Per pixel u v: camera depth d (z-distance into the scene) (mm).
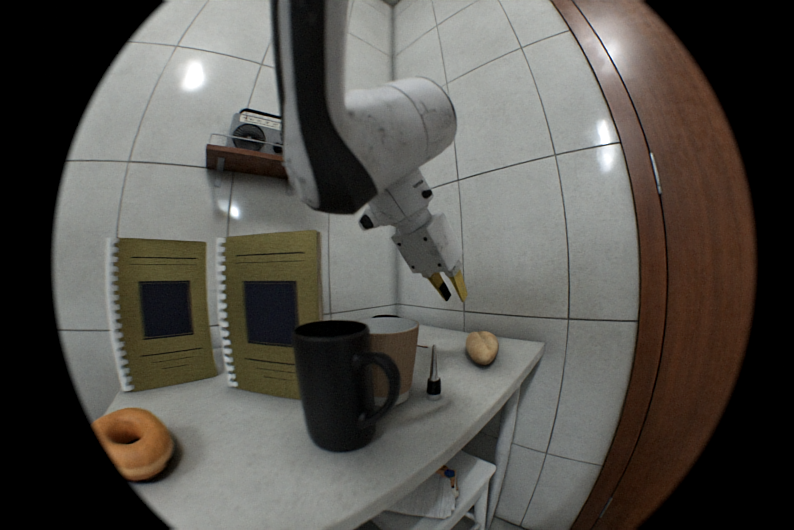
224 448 155
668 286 295
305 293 290
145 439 89
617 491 272
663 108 255
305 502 117
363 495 133
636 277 351
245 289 291
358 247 781
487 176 622
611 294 392
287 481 136
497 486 451
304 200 193
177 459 112
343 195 169
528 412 512
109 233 267
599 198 409
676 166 263
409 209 291
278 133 508
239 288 291
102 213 249
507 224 584
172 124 359
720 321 190
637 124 308
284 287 291
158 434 105
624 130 334
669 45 180
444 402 289
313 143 138
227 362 296
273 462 156
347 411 188
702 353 215
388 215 299
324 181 158
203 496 87
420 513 292
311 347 186
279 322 289
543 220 513
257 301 290
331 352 187
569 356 454
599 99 370
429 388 298
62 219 158
